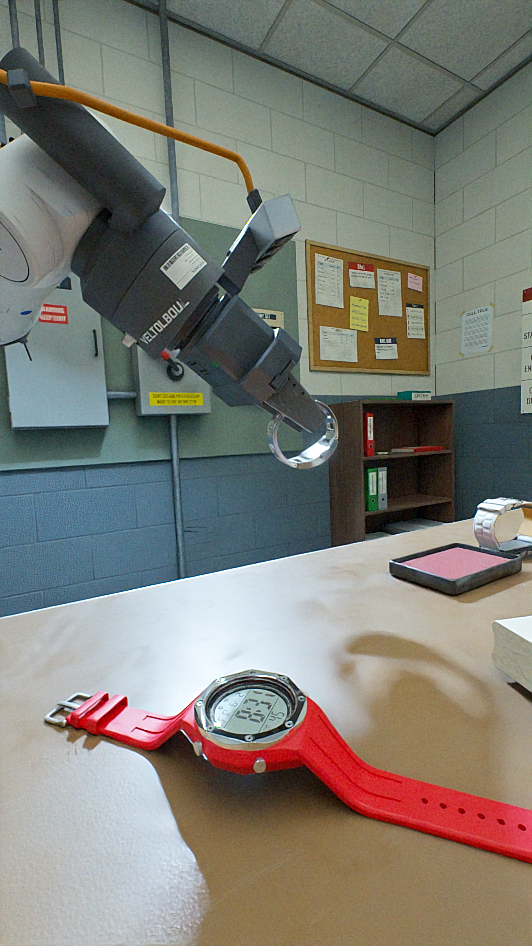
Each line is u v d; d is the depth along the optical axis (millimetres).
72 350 1757
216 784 164
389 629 284
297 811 150
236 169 2196
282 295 2352
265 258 345
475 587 348
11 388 1661
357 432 2344
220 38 2103
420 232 2861
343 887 124
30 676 247
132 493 2043
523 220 2409
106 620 320
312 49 2191
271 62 2256
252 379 300
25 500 1825
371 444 2384
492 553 407
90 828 147
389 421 2802
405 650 256
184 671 244
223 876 129
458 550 425
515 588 345
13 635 301
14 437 1774
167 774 170
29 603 1858
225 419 2233
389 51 2222
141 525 2074
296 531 2524
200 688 227
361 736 186
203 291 290
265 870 130
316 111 2405
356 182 2573
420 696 212
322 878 127
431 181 2878
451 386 2915
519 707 200
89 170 243
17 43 1656
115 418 1965
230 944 112
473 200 2661
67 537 1917
